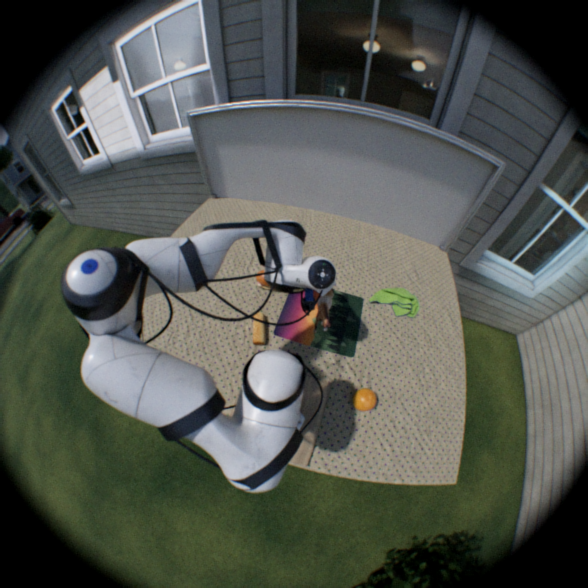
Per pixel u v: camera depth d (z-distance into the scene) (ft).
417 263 3.120
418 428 1.720
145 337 2.310
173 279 0.966
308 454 1.617
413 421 1.774
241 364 2.190
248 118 2.510
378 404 1.923
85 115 2.554
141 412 0.559
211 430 0.654
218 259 1.132
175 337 2.338
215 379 2.076
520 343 4.675
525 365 4.127
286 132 2.619
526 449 2.612
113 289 0.564
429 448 1.565
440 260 3.199
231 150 3.126
